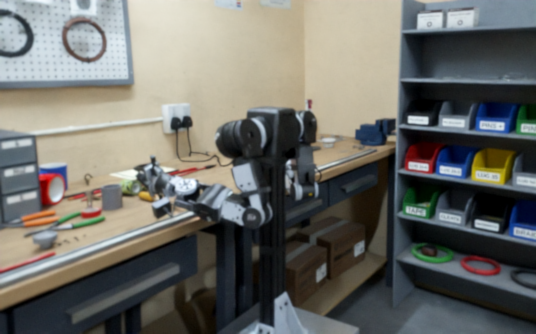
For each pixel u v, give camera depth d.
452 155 2.627
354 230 2.754
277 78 2.954
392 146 2.673
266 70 2.858
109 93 2.029
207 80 2.470
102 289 1.253
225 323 1.667
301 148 1.534
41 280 1.096
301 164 1.527
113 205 1.547
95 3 1.852
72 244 1.276
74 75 1.874
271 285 1.493
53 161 1.870
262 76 2.832
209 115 2.502
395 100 2.858
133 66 2.110
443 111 2.441
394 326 2.507
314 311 2.302
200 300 2.413
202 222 1.474
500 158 2.497
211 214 1.286
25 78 1.738
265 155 1.370
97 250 1.215
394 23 2.799
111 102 2.040
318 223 2.861
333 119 3.118
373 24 2.873
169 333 2.143
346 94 3.039
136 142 2.155
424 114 2.431
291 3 3.009
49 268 1.125
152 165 1.354
